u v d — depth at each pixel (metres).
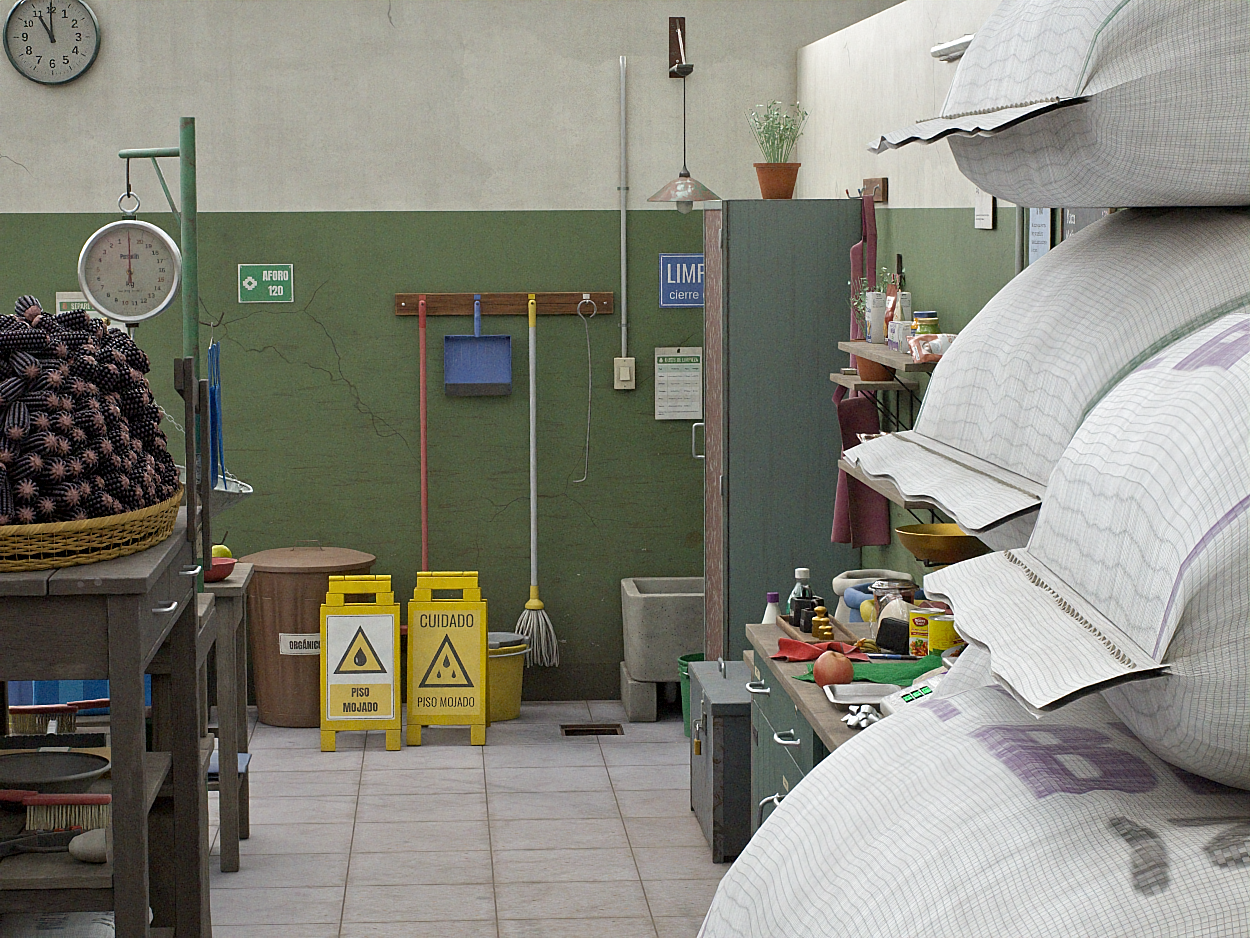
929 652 5.943
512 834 8.281
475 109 10.319
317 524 10.423
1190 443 1.175
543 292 10.375
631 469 10.475
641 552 10.506
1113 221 1.951
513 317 10.397
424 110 10.308
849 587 7.335
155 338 10.324
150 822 6.125
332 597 9.662
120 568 4.929
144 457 5.245
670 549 10.512
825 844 1.314
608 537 10.493
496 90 10.317
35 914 5.551
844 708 5.402
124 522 5.039
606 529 10.490
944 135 1.804
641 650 10.046
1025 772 1.216
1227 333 1.314
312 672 9.971
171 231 10.292
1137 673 1.108
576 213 10.376
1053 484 1.432
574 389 10.435
